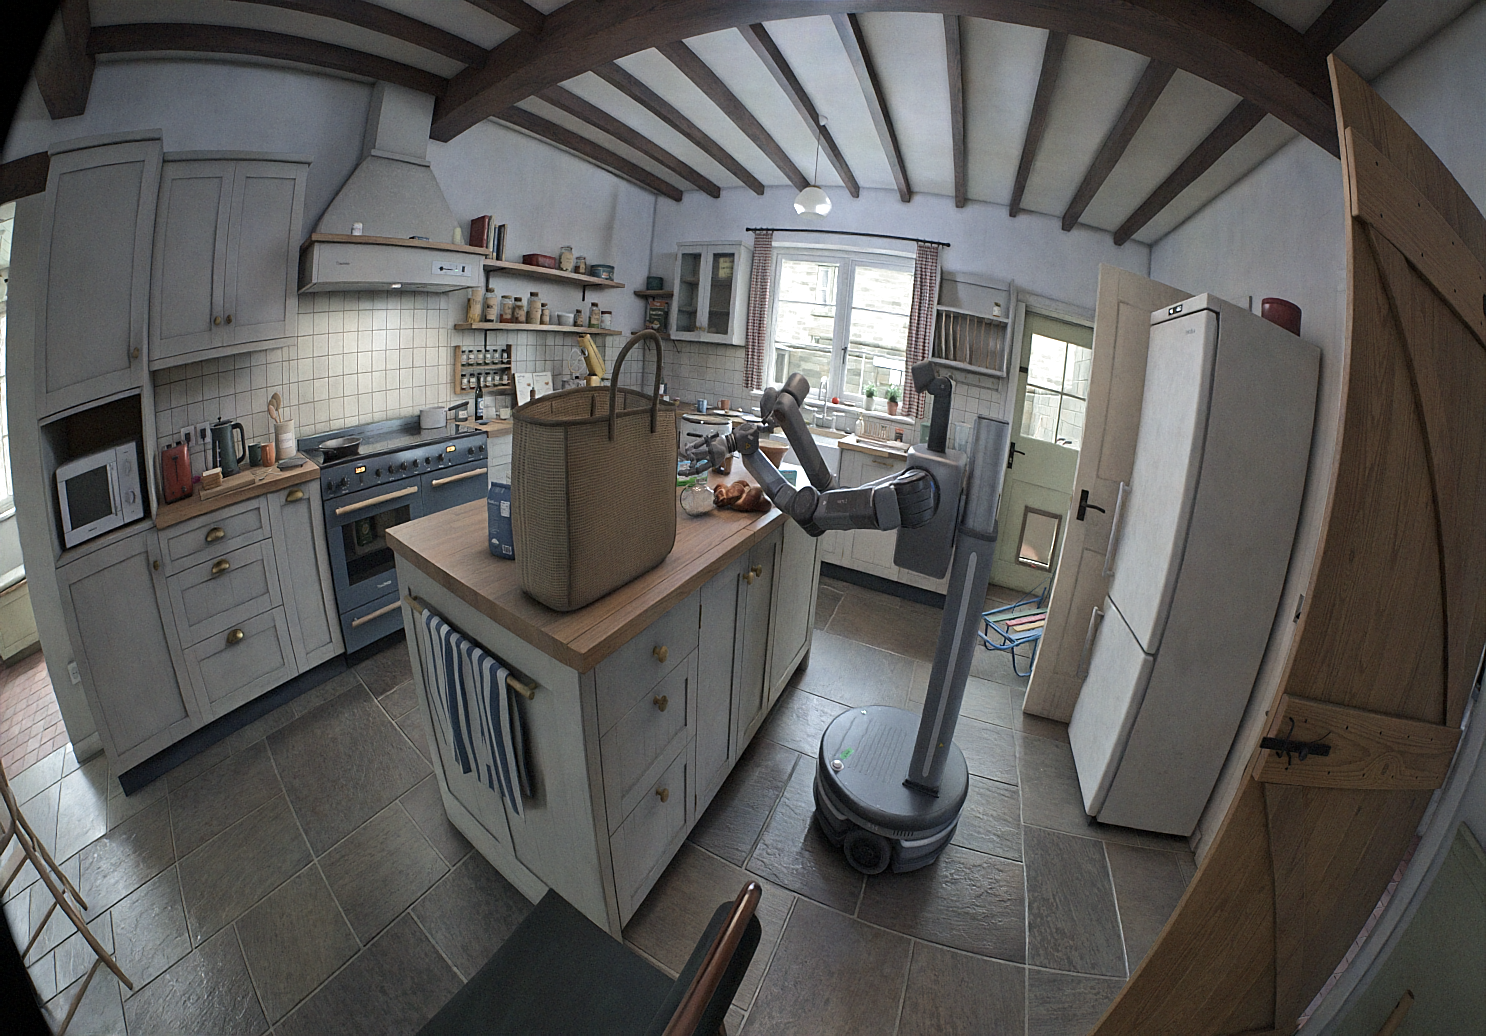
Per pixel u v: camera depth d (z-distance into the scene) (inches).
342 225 59.68
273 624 52.56
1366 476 13.80
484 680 35.87
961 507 54.03
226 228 35.93
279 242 47.93
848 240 149.06
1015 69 63.17
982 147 96.57
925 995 42.94
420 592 41.94
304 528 58.49
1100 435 79.09
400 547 41.58
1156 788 58.43
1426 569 11.11
